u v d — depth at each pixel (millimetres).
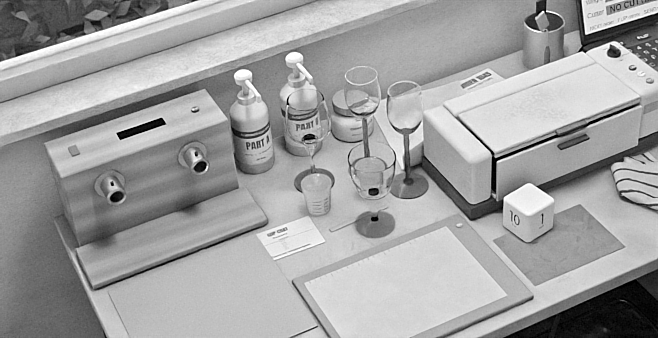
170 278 1898
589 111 1945
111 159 1891
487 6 2269
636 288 2822
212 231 1961
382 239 1934
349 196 2029
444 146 1945
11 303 2141
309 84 2069
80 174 1878
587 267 1843
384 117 2201
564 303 1799
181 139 1932
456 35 2274
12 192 2007
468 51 2313
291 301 1833
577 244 1885
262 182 2079
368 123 2137
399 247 1902
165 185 1970
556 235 1906
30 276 2127
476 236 1908
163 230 1973
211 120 1953
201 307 1839
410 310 1787
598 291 1823
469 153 1883
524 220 1870
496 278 1828
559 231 1913
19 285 2127
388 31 2190
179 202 2005
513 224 1903
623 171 1984
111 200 1888
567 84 2011
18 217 2042
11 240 2062
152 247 1941
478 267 1850
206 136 1952
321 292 1834
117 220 1965
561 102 1971
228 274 1894
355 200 2019
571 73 2036
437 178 2021
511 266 1859
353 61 2192
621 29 2328
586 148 1968
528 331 2740
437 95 2244
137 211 1974
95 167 1884
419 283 1832
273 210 2016
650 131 2035
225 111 2120
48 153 1921
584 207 1956
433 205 1992
